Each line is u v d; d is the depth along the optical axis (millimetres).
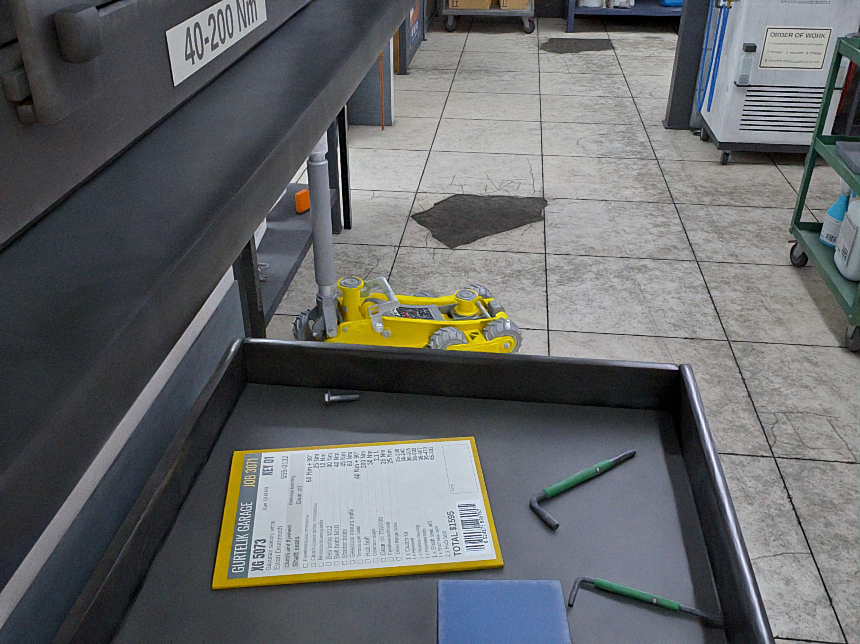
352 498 698
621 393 810
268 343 829
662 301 2945
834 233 2995
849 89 4500
